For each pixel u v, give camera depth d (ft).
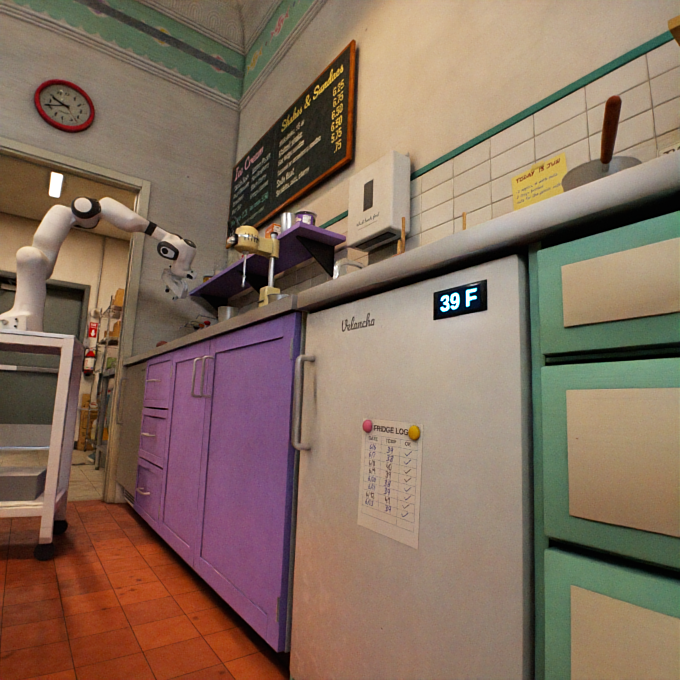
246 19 11.267
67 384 5.739
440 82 5.380
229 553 3.930
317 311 3.385
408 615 2.145
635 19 3.526
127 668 3.276
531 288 1.871
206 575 4.269
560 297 1.700
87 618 4.019
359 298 2.950
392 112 6.105
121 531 6.855
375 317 2.631
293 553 3.202
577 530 1.543
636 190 1.476
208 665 3.378
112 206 6.672
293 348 3.377
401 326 2.437
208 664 3.391
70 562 5.414
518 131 4.341
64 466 6.634
